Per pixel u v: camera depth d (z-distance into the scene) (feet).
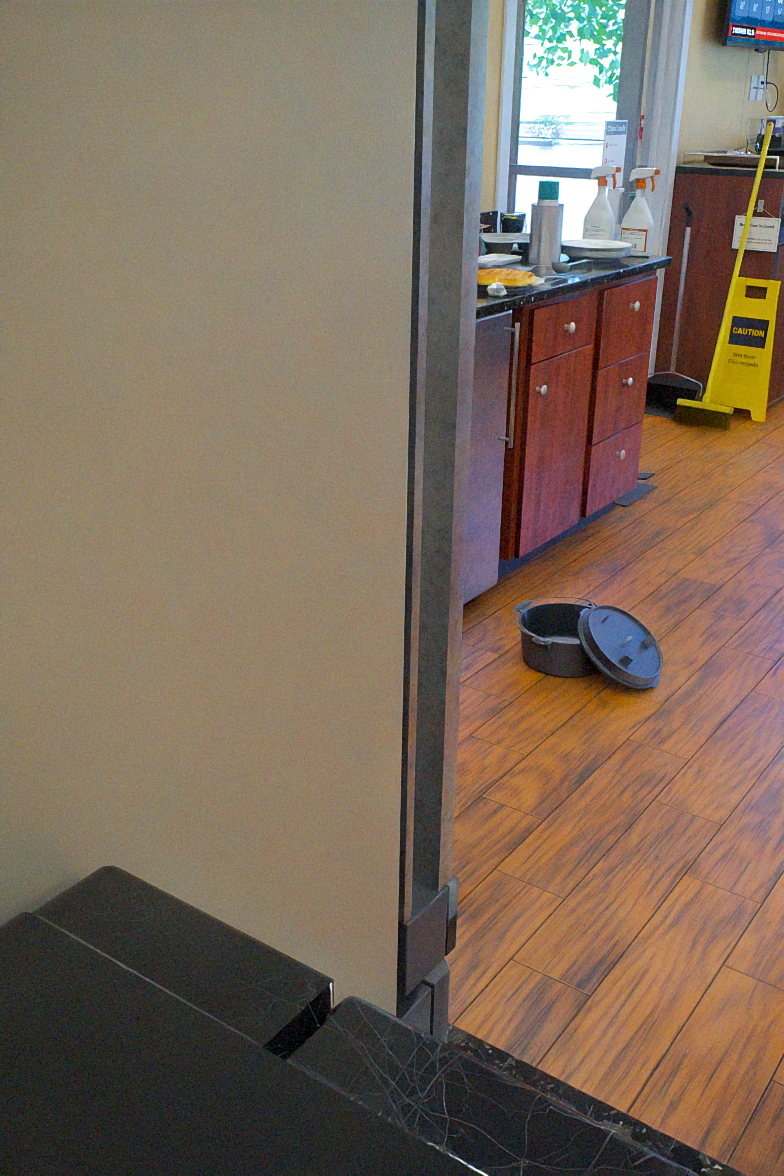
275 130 1.152
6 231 0.929
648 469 15.274
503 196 13.536
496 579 11.279
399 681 1.614
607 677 9.870
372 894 1.698
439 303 1.540
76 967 1.000
